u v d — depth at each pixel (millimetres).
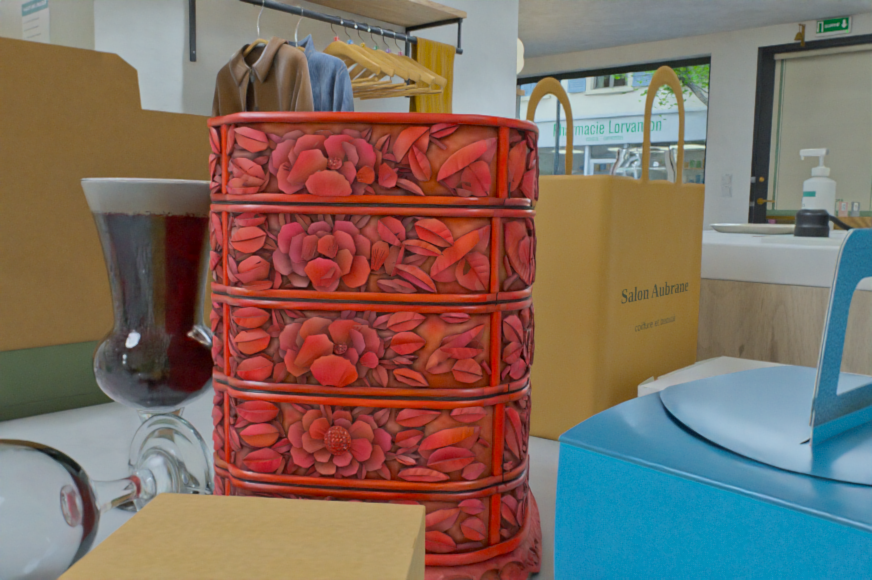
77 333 721
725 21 5700
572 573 342
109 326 743
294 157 367
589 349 621
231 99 2591
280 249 372
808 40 5645
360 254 368
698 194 763
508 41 3902
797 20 5635
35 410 696
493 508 390
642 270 671
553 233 635
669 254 716
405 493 378
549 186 634
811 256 790
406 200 364
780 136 5803
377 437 376
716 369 697
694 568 297
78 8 2443
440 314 371
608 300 620
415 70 2817
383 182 364
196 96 2656
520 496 403
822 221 855
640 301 672
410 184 362
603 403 627
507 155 374
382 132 363
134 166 748
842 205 1735
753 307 831
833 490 274
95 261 728
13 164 668
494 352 380
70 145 702
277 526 313
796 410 358
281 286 377
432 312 369
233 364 390
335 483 381
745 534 282
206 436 644
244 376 383
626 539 319
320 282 371
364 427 376
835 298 310
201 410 725
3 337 674
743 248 834
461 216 366
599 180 606
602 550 329
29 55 671
